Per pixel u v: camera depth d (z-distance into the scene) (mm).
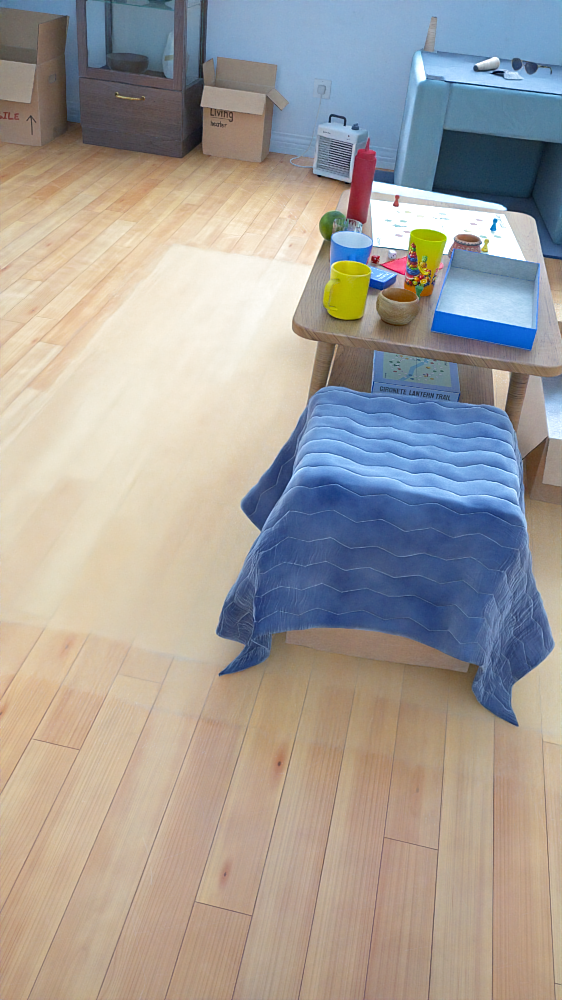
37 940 1146
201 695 1508
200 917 1191
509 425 1625
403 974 1154
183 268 3065
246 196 3795
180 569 1768
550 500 2077
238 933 1178
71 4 4247
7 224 3257
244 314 2799
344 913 1214
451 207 2477
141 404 2284
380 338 1727
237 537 1869
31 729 1417
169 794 1343
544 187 3855
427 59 3655
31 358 2432
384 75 4144
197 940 1165
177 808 1324
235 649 1603
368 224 2288
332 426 1557
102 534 1837
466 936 1204
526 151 3966
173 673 1542
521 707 1551
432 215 2393
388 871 1272
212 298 2878
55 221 3329
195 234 3353
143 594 1699
